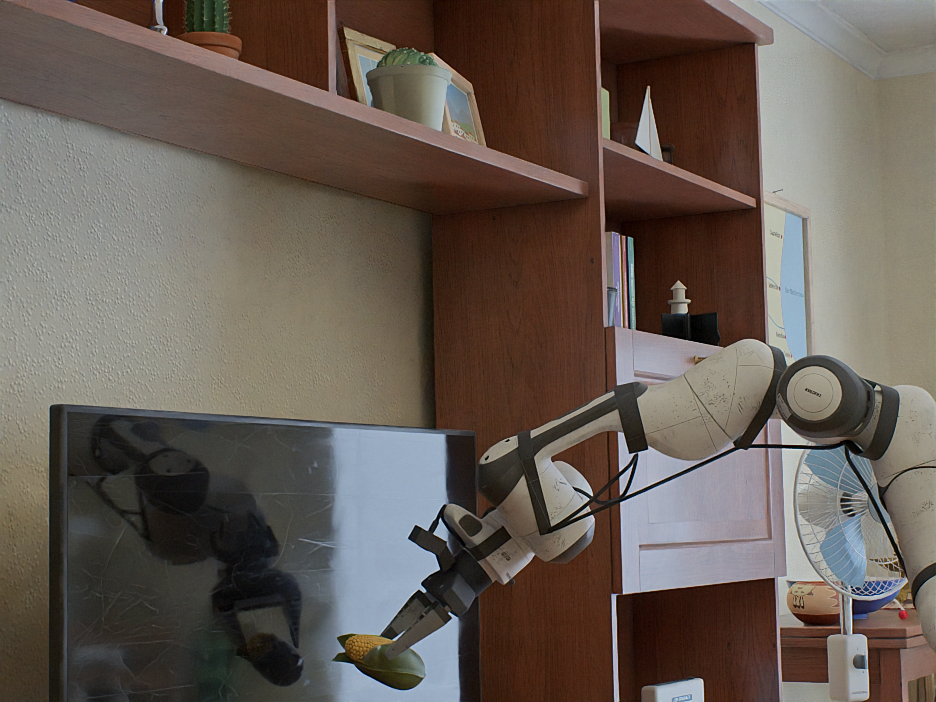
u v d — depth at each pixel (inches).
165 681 85.51
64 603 79.86
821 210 205.92
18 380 90.76
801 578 178.91
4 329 90.14
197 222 104.44
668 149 147.34
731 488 133.53
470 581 95.51
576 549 93.06
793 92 200.04
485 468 92.57
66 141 95.09
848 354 211.15
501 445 93.04
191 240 103.84
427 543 95.28
